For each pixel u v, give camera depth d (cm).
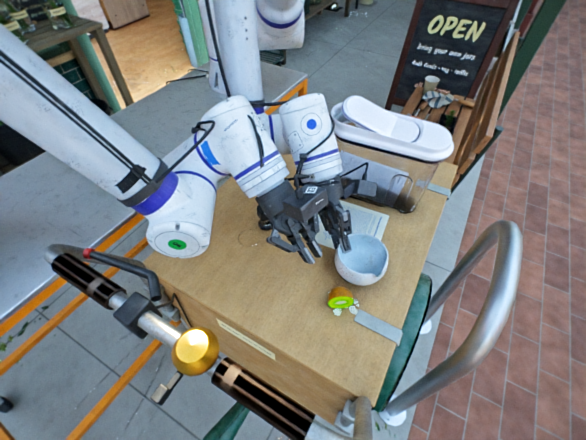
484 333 62.8
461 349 67.0
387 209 85.6
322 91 279.4
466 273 102.6
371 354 60.9
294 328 64.3
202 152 55.7
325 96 273.6
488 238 88.1
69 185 87.0
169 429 115.9
